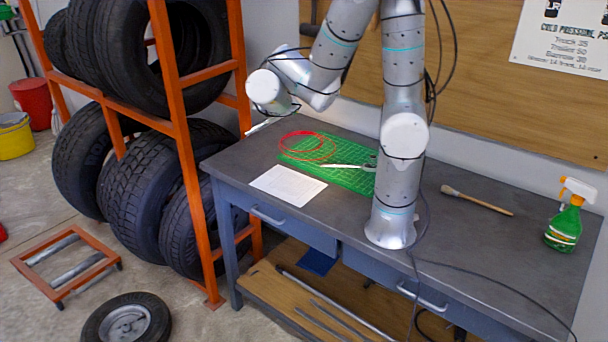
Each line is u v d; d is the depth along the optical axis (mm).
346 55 1075
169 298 2224
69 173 2164
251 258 2465
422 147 1055
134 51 1502
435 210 1401
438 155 1663
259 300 1962
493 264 1196
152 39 2006
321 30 1060
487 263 1199
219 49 1823
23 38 3838
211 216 2078
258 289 1991
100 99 1929
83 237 2473
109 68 1511
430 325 1819
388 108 1125
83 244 2574
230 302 2200
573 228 1184
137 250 1978
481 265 1193
